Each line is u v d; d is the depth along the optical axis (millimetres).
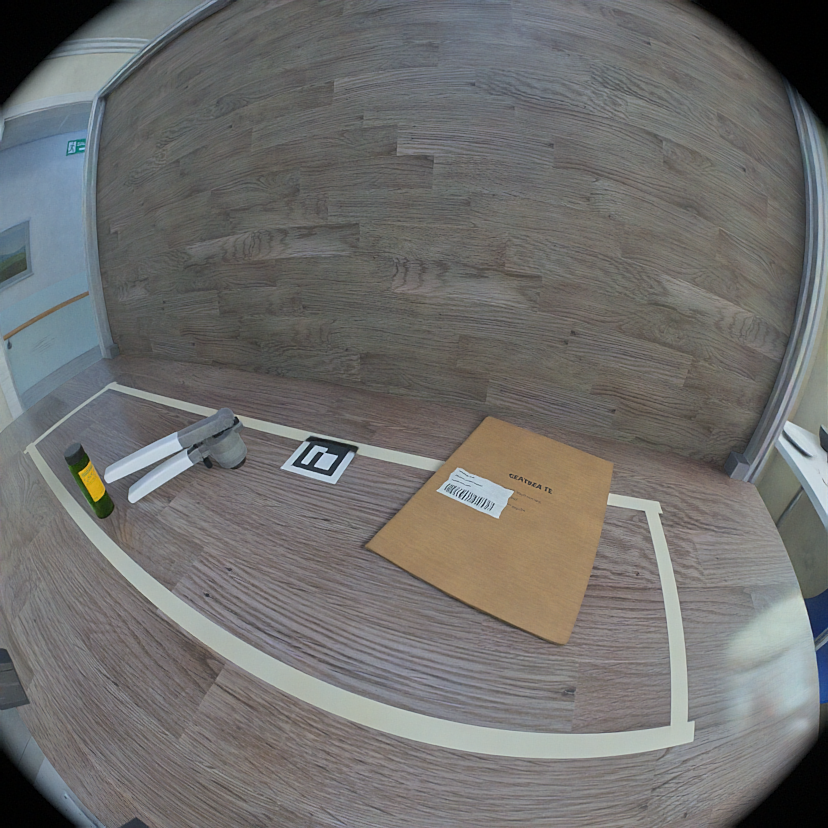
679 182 247
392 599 270
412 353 521
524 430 491
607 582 274
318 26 222
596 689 183
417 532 331
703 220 260
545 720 169
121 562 252
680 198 260
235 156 397
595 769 120
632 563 289
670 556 289
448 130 320
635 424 461
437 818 106
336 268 479
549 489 385
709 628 198
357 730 169
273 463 413
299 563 295
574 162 296
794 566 600
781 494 838
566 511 354
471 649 230
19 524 232
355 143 359
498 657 222
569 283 392
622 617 238
